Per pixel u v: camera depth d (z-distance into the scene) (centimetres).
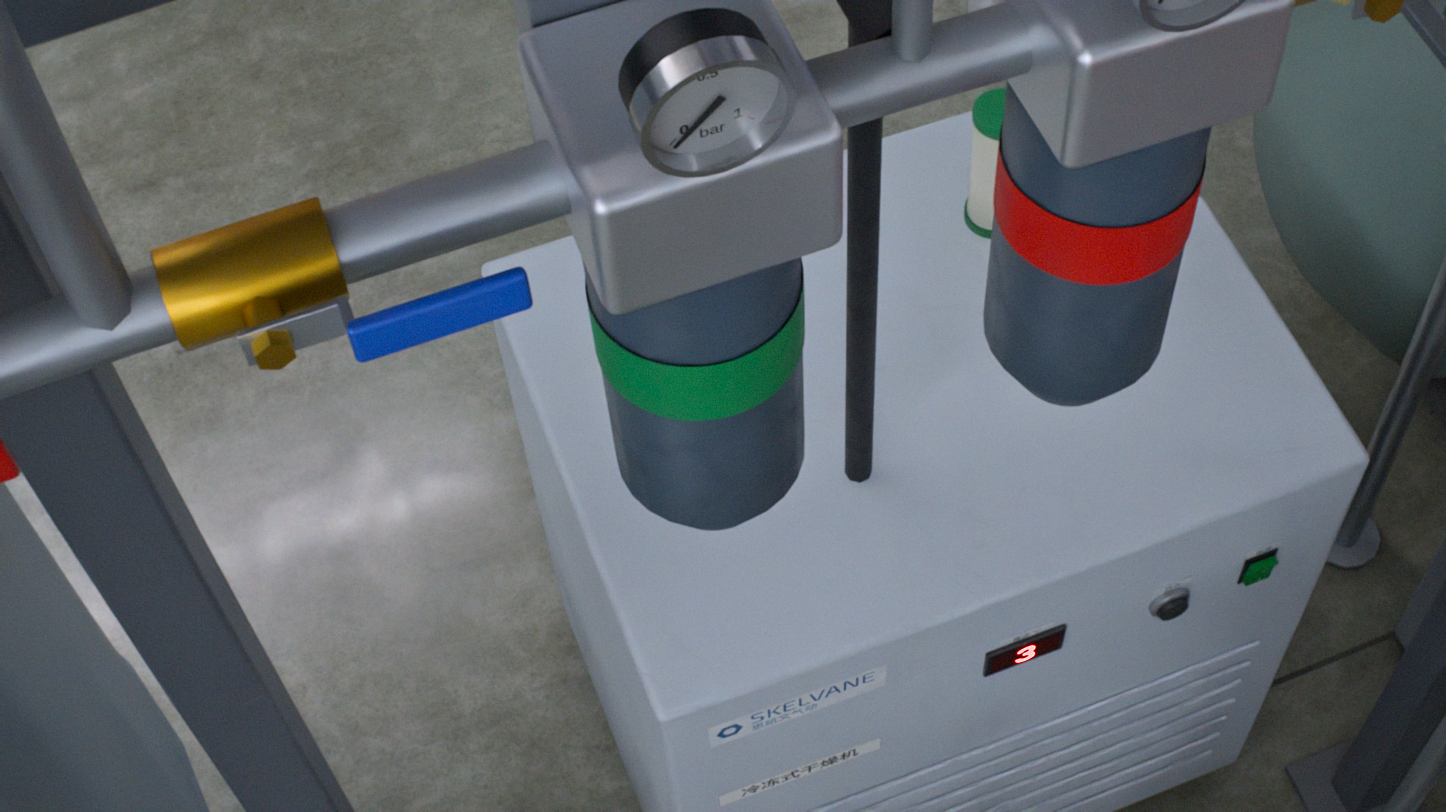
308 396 203.0
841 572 126.2
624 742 162.7
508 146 220.5
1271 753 177.0
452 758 180.2
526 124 222.2
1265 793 174.9
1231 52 56.2
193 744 181.7
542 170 54.6
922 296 137.9
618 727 163.8
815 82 54.1
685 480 65.8
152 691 184.9
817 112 53.3
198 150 222.4
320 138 222.5
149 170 221.1
